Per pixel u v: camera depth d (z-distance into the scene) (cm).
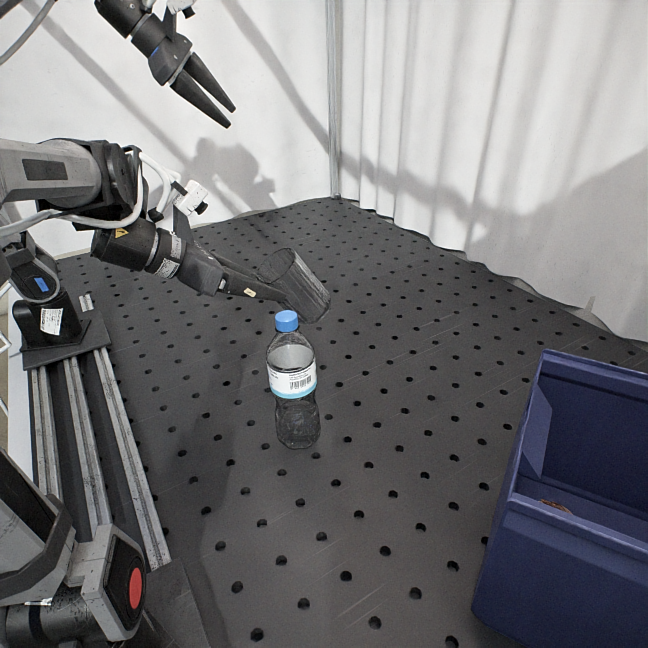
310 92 129.2
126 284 101.5
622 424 46.0
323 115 133.7
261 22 112.9
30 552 23.8
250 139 127.4
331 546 49.4
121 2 59.9
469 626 42.5
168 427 64.9
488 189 95.2
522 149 85.0
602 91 70.7
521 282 98.3
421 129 106.8
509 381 70.7
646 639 32.4
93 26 96.6
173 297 95.9
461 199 103.6
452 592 45.1
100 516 51.5
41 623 28.7
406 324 84.7
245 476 57.4
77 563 28.0
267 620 43.5
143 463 59.7
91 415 67.4
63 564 26.3
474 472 56.8
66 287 101.2
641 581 29.9
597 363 43.9
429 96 101.6
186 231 50.6
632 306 75.9
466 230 107.1
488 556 36.3
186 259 49.5
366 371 74.0
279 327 51.0
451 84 95.6
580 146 76.5
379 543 49.5
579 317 88.7
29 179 27.4
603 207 76.5
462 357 76.0
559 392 47.6
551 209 85.9
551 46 74.4
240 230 125.8
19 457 61.5
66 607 29.0
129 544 32.3
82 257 114.3
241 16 111.2
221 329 85.9
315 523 51.7
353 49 120.0
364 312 89.2
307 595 45.3
